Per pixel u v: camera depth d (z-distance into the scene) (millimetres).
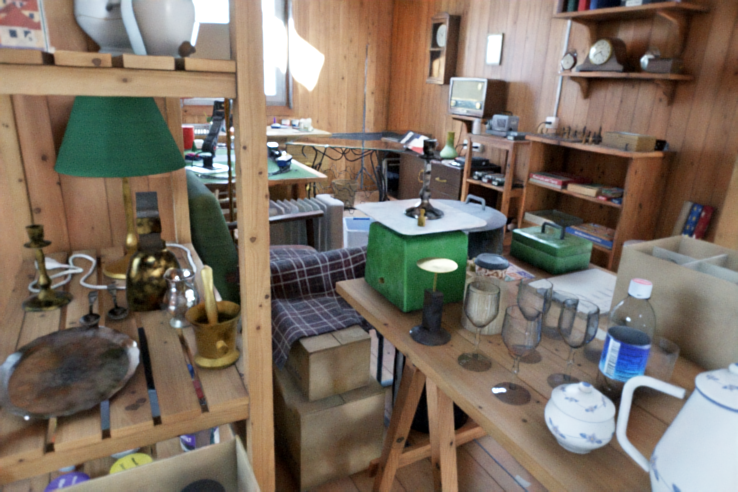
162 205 1568
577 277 1428
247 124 700
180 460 745
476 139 3720
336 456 1638
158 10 815
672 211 2911
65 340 975
